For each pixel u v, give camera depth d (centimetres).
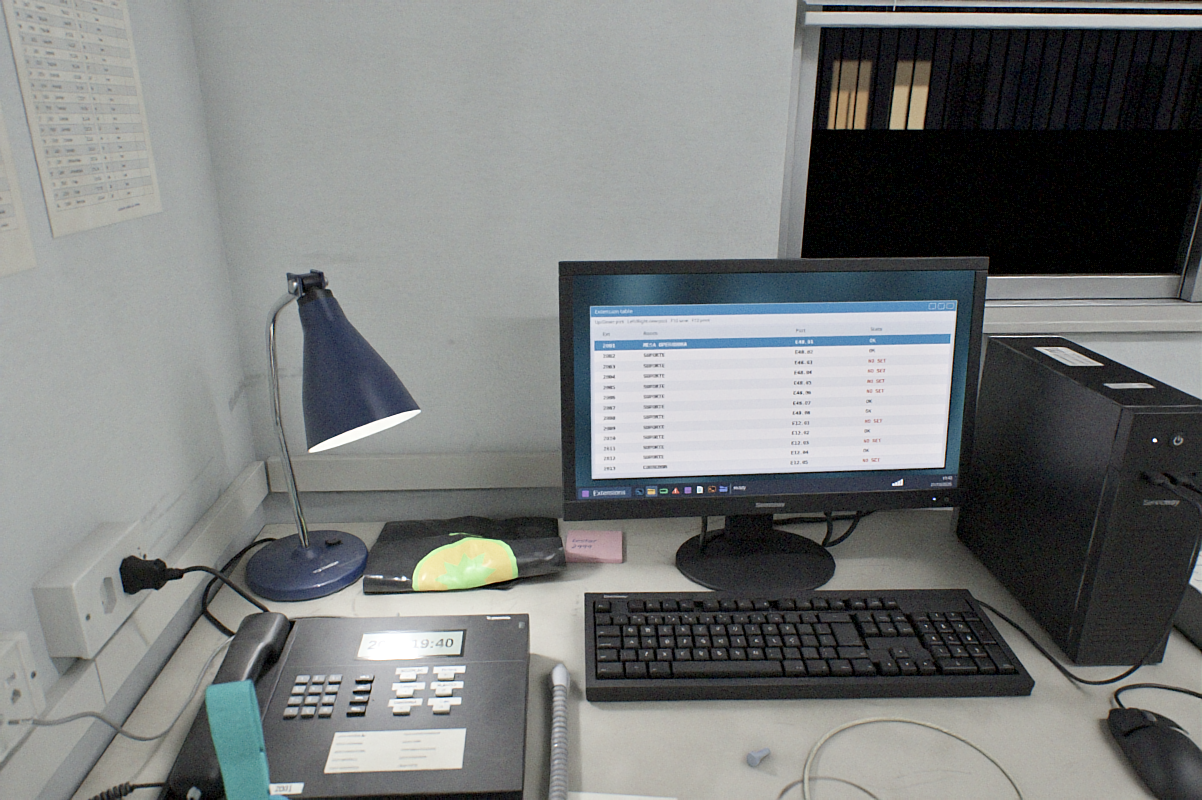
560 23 100.3
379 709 73.5
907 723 77.7
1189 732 76.6
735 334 93.9
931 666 81.8
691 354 94.0
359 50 100.2
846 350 95.4
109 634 72.5
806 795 68.9
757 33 101.8
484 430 117.7
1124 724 74.2
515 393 116.1
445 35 100.1
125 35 83.1
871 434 97.8
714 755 73.7
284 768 68.0
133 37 84.9
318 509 120.6
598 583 100.8
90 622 69.6
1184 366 119.7
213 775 65.4
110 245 80.0
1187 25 106.2
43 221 69.6
